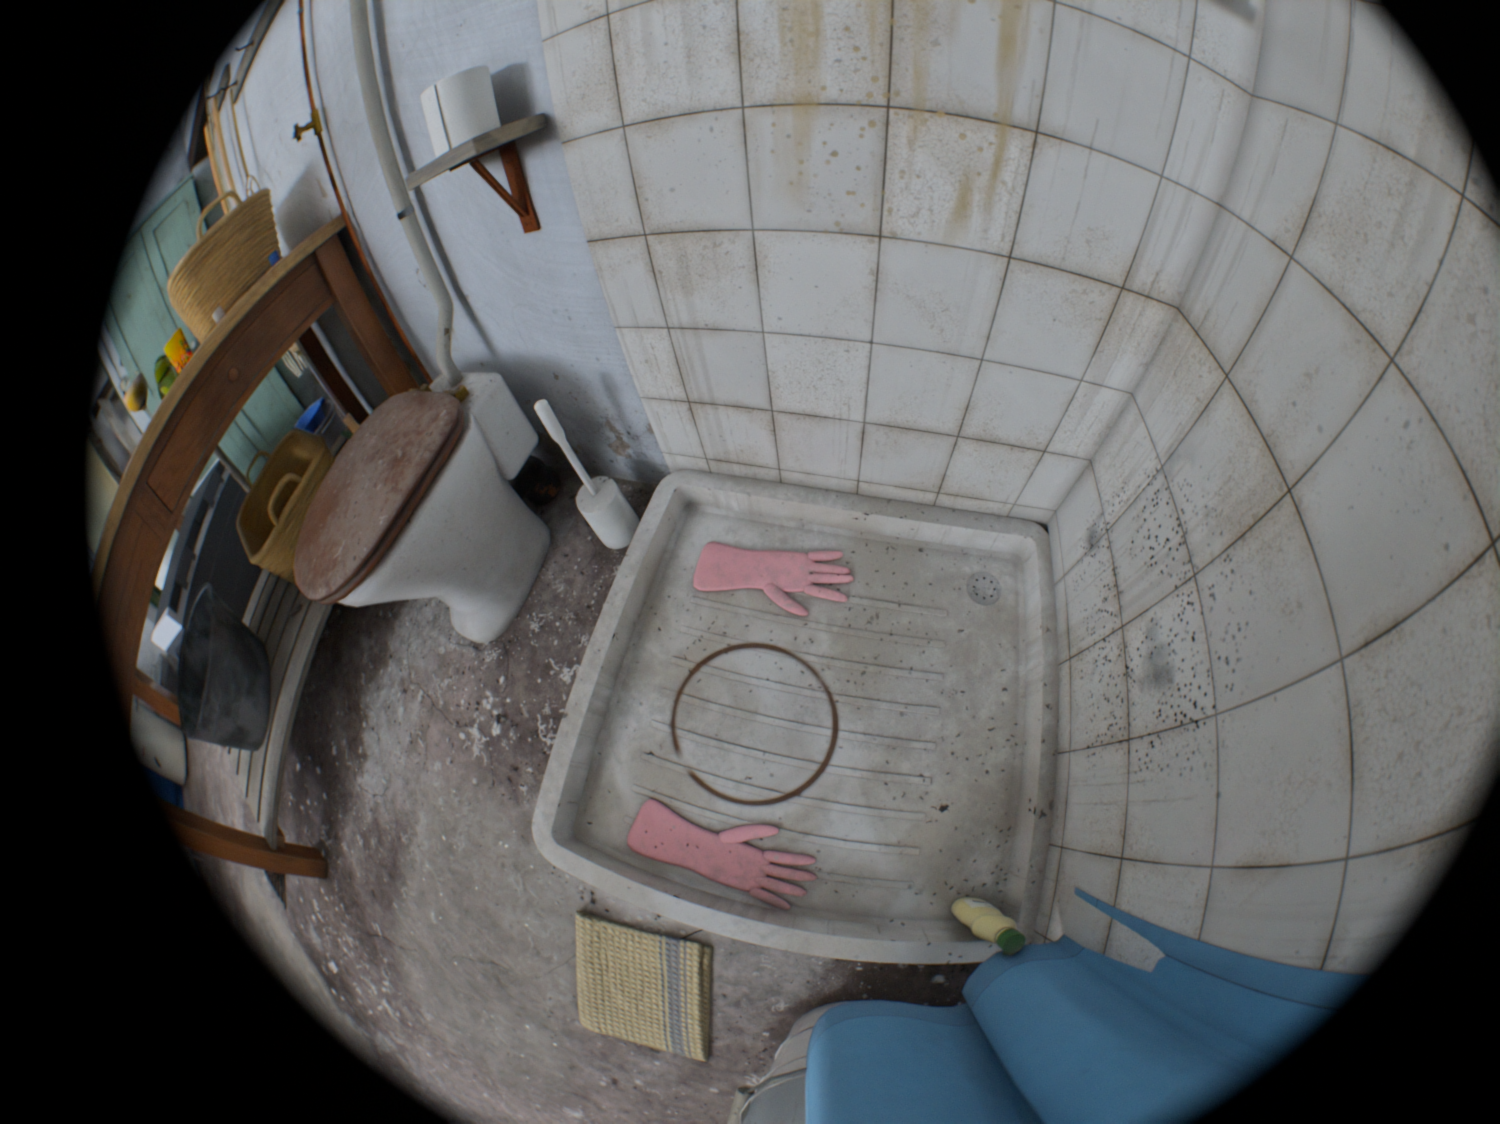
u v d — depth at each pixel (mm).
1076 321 446
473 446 552
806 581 767
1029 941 321
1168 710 310
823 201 403
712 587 759
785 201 409
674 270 500
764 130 344
